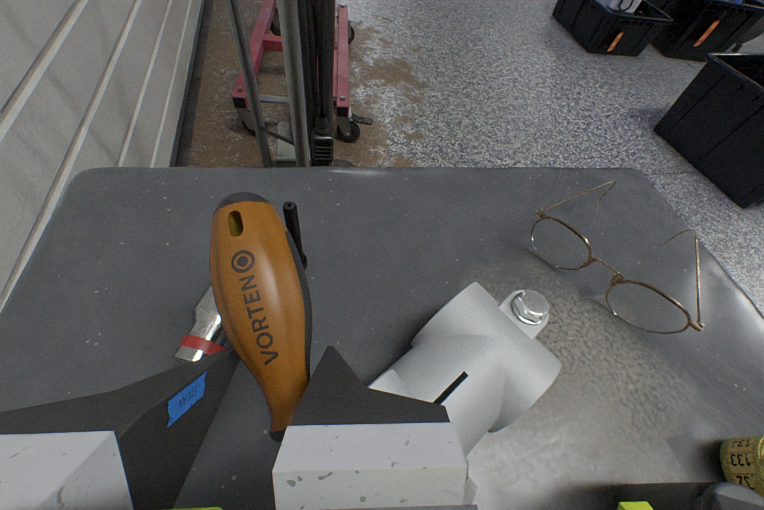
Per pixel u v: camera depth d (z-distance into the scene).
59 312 0.196
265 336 0.111
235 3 0.471
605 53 1.912
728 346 0.255
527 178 0.334
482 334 0.167
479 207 0.301
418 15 1.835
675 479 0.195
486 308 0.176
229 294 0.112
